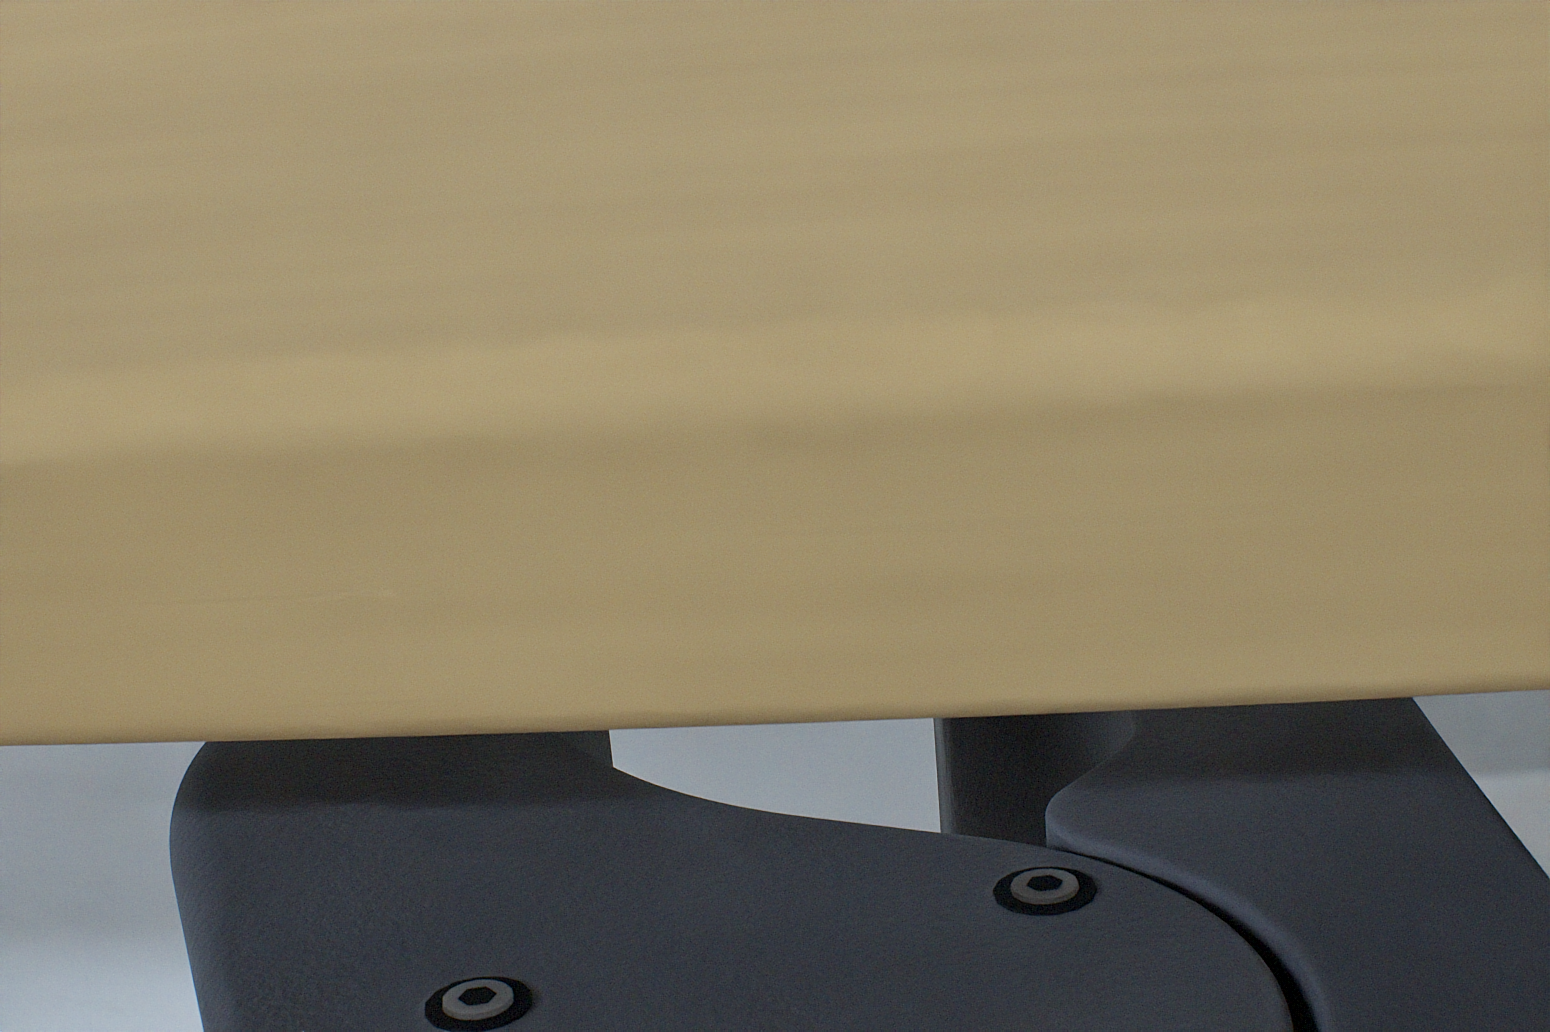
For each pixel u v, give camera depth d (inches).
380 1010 3.99
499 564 3.43
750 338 3.22
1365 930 3.97
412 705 3.64
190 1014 20.79
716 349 3.21
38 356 3.44
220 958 4.25
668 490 3.31
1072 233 3.31
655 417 3.23
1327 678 3.43
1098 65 3.74
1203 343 3.11
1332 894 4.12
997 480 3.24
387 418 3.28
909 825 18.23
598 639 3.51
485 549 3.41
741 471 3.27
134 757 18.53
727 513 3.32
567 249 3.47
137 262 3.64
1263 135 3.48
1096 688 3.49
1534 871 4.12
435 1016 3.94
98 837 19.25
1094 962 3.95
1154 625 3.39
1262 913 4.07
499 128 3.84
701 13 4.11
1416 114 3.48
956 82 3.75
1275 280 3.14
